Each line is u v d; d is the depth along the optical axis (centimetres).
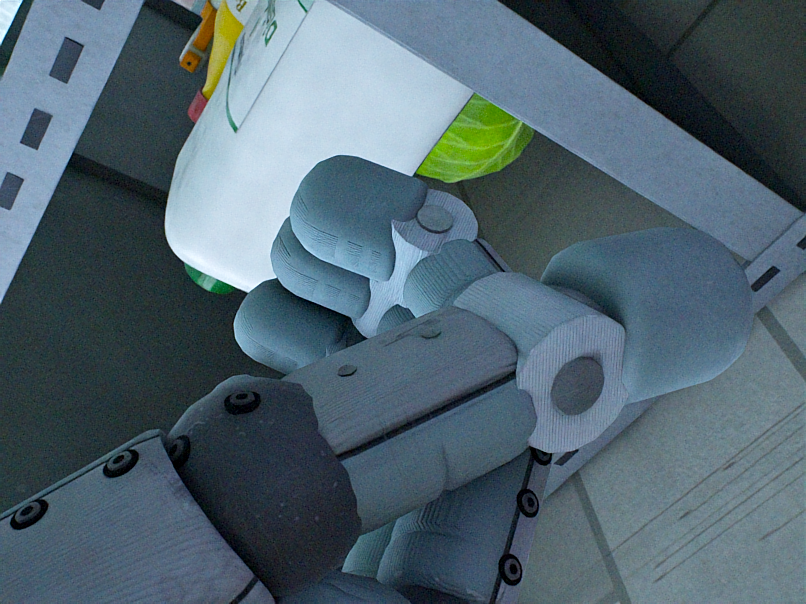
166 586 7.1
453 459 8.4
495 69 41.3
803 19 63.7
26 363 80.6
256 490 7.5
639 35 77.5
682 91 69.8
